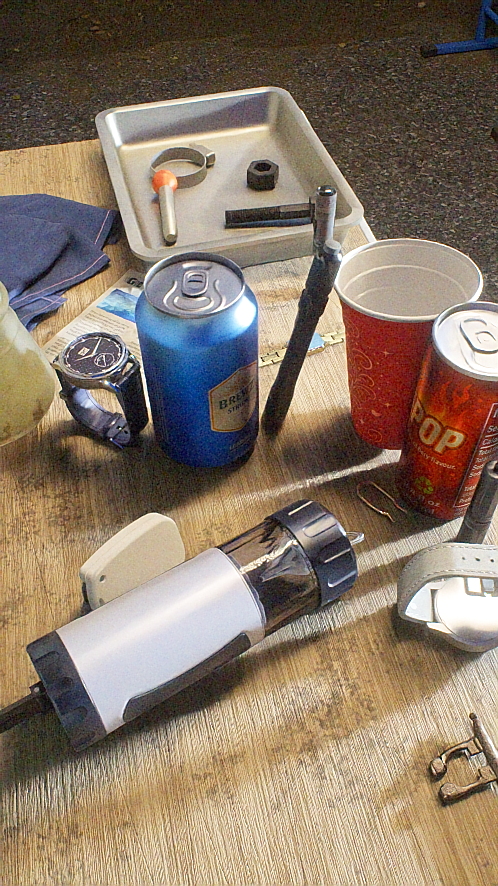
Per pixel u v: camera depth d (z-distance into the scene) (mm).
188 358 382
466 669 380
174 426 429
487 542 427
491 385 346
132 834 333
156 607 341
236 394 413
